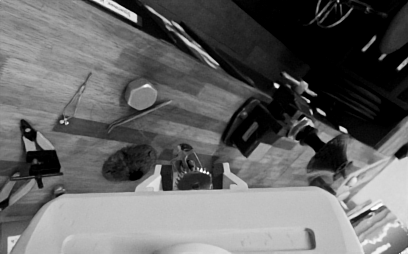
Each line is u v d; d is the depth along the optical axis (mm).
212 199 183
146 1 1294
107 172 651
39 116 481
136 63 509
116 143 613
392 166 2347
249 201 181
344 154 616
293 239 155
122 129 595
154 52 513
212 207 176
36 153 504
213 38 1634
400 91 1813
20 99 446
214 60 1217
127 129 602
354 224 1973
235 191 190
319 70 2272
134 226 163
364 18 2260
